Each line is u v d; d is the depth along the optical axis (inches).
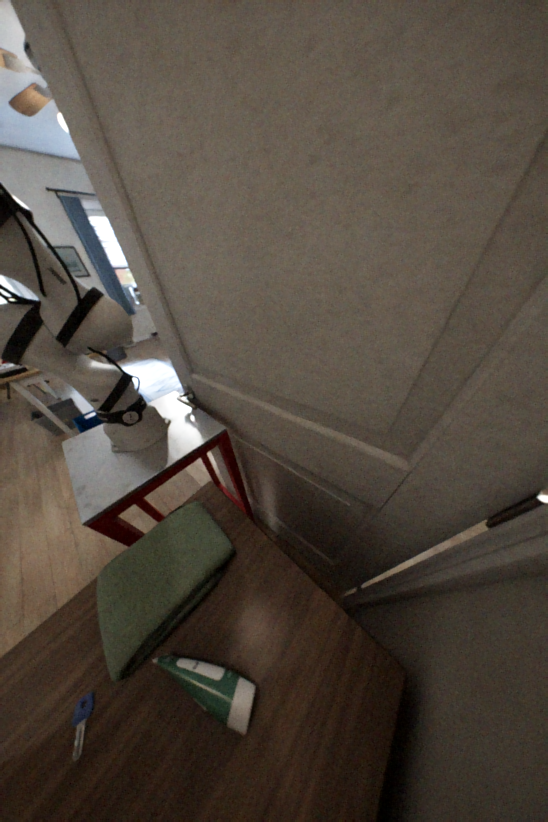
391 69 5.40
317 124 6.78
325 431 15.50
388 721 9.15
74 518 51.92
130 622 11.04
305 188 7.93
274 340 13.41
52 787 8.49
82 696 10.28
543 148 4.81
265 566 14.12
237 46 6.91
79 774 8.67
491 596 8.95
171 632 11.87
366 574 26.17
